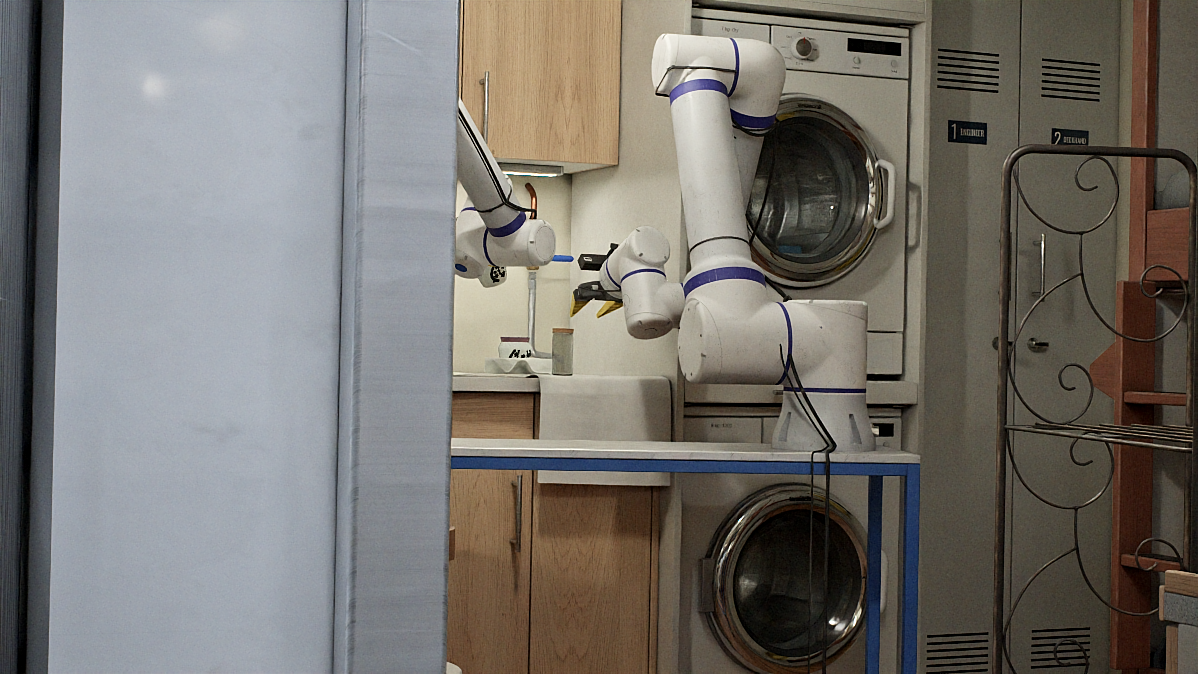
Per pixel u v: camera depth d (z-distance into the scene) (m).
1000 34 4.858
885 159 4.698
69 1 0.877
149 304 0.891
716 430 4.510
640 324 4.196
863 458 3.593
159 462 0.893
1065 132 4.935
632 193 4.658
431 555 0.919
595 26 4.696
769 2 4.514
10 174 0.929
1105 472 4.986
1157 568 3.524
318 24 0.923
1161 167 3.737
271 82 0.914
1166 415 3.741
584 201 4.920
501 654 4.317
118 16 0.885
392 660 0.911
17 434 0.930
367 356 0.907
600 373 4.805
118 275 0.885
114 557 0.884
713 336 3.616
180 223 0.897
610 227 4.770
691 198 3.792
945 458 4.790
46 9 0.925
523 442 3.767
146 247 0.890
